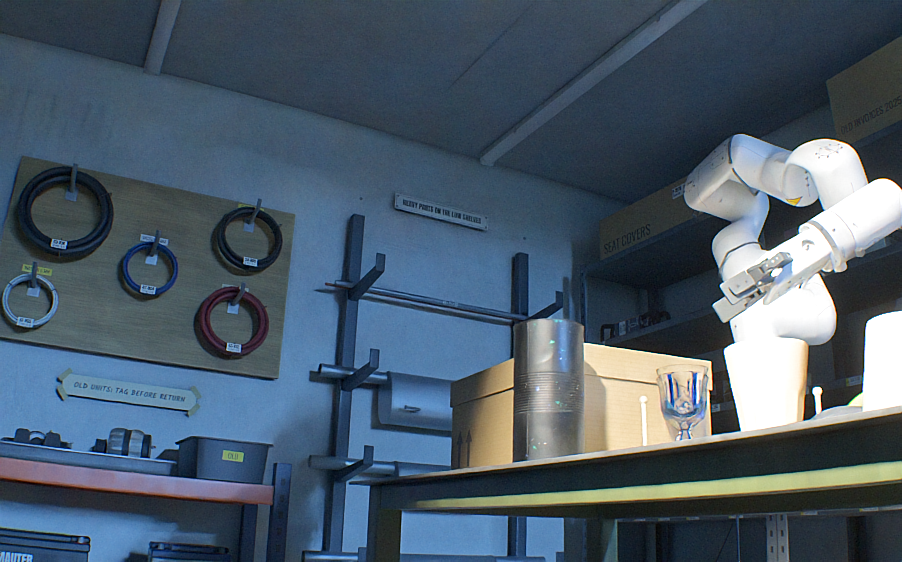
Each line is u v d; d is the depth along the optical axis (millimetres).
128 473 2086
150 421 2570
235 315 2766
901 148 2212
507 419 1253
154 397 2571
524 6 2495
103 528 2402
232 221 2855
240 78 2960
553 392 1005
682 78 2842
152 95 2881
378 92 3037
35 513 2313
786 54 2644
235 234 2848
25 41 2689
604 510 1583
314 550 2717
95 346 2503
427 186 3372
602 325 3343
